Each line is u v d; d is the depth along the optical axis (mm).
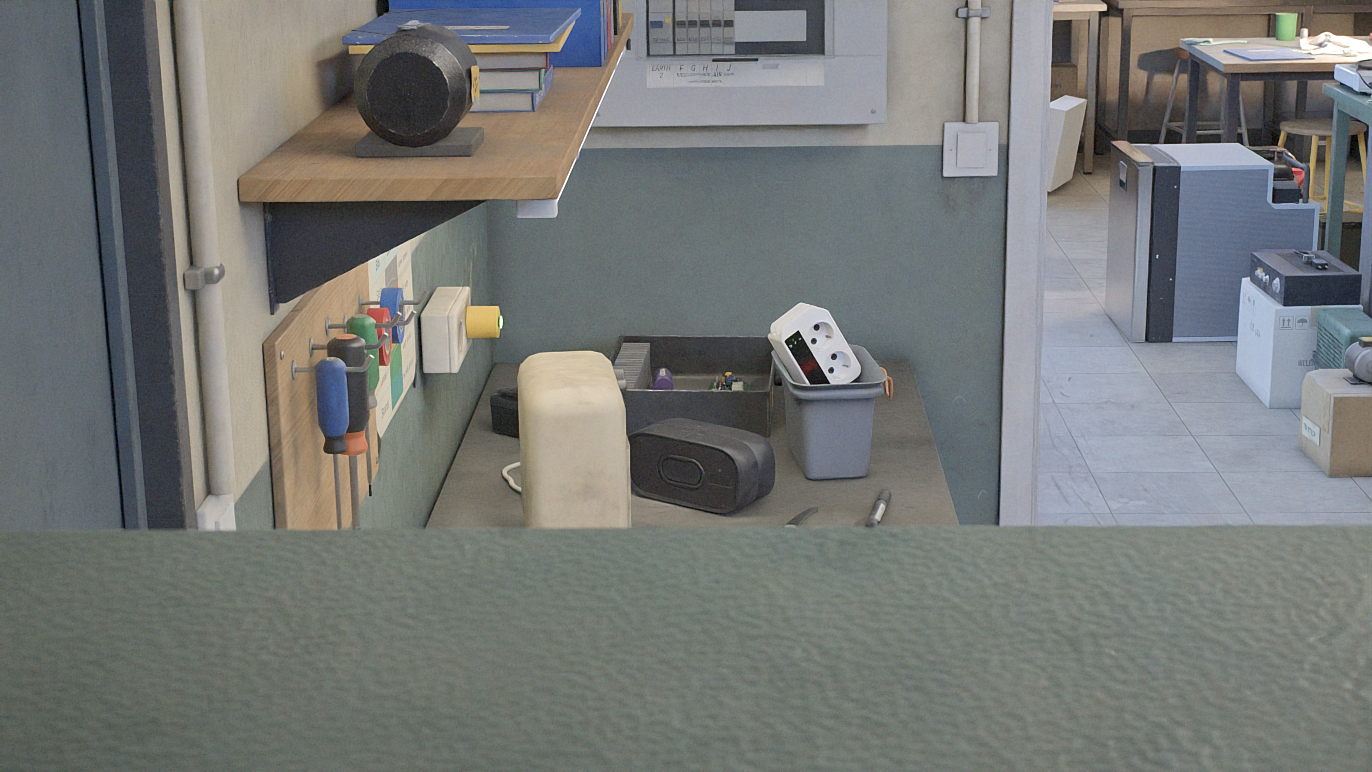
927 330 3486
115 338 1500
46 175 1377
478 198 1741
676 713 311
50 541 387
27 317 1338
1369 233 6621
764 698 316
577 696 317
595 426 2493
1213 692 316
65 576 370
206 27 1650
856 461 2887
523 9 2268
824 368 2943
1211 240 6873
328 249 1856
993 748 298
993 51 3365
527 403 2501
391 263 2501
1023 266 3440
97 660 333
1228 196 6836
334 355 1960
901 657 330
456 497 2846
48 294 1379
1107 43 10332
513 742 302
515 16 2199
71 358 1425
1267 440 5916
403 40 1799
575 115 2053
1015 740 301
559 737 304
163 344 1520
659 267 3470
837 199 3434
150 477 1547
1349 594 353
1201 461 5742
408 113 1805
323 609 353
